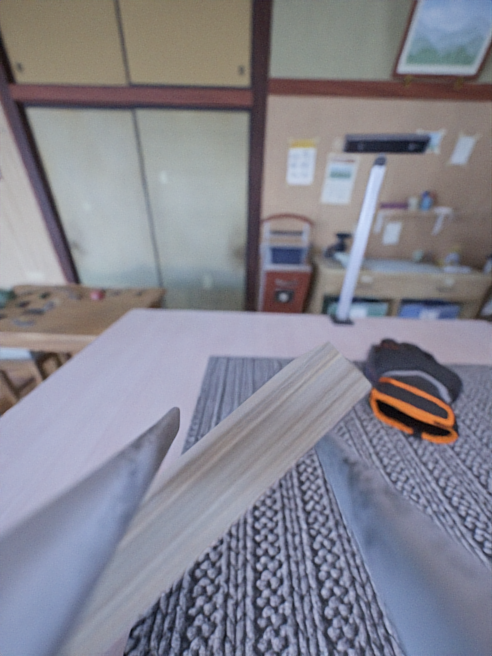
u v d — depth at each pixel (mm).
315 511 244
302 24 1358
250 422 76
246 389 408
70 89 1524
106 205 1899
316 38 1383
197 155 1687
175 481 70
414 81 1439
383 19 1338
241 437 75
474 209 1776
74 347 897
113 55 1481
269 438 75
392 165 1664
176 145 1664
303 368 81
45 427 326
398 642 170
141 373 439
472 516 244
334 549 217
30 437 311
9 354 1130
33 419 337
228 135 1626
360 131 1580
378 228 1849
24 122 1639
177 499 69
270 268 1564
